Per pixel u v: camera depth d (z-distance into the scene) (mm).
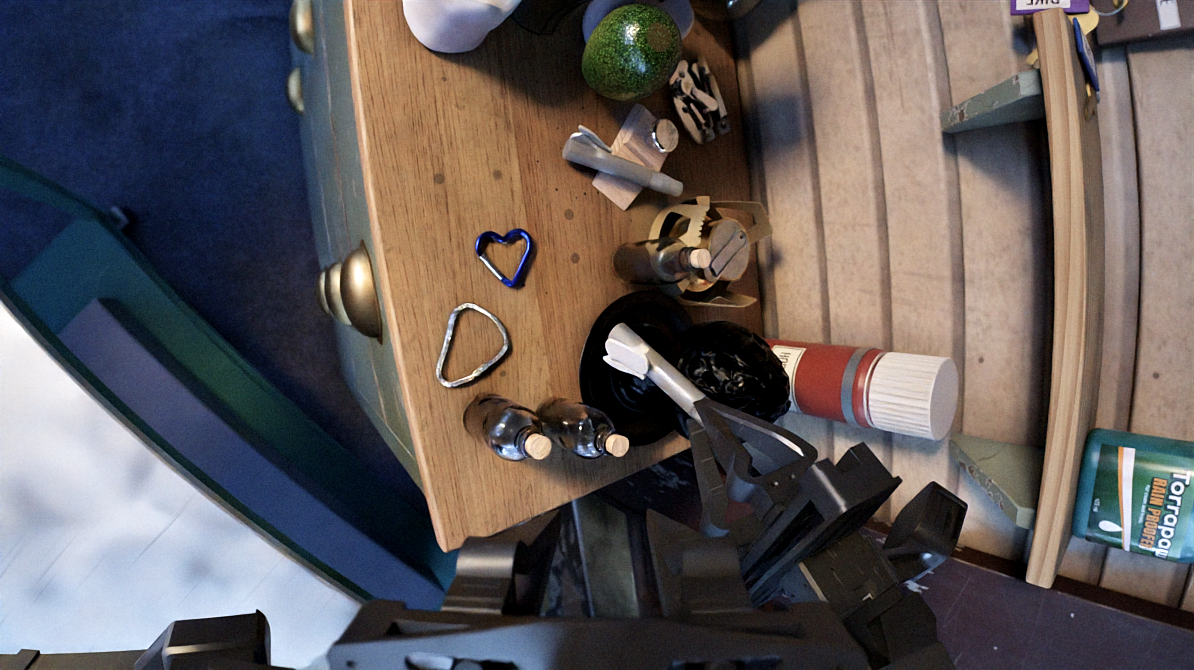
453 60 360
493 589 151
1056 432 251
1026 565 378
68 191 535
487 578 157
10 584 213
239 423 771
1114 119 278
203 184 898
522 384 414
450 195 368
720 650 118
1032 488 310
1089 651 312
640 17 316
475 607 143
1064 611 331
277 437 836
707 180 521
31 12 644
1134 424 299
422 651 120
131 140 806
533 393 420
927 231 419
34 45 661
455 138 366
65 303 623
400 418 476
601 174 436
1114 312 306
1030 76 241
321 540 798
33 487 226
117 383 611
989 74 343
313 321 1050
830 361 433
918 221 423
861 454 219
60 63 700
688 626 120
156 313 711
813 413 455
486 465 399
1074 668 323
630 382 457
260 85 940
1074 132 215
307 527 784
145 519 268
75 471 242
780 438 275
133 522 263
